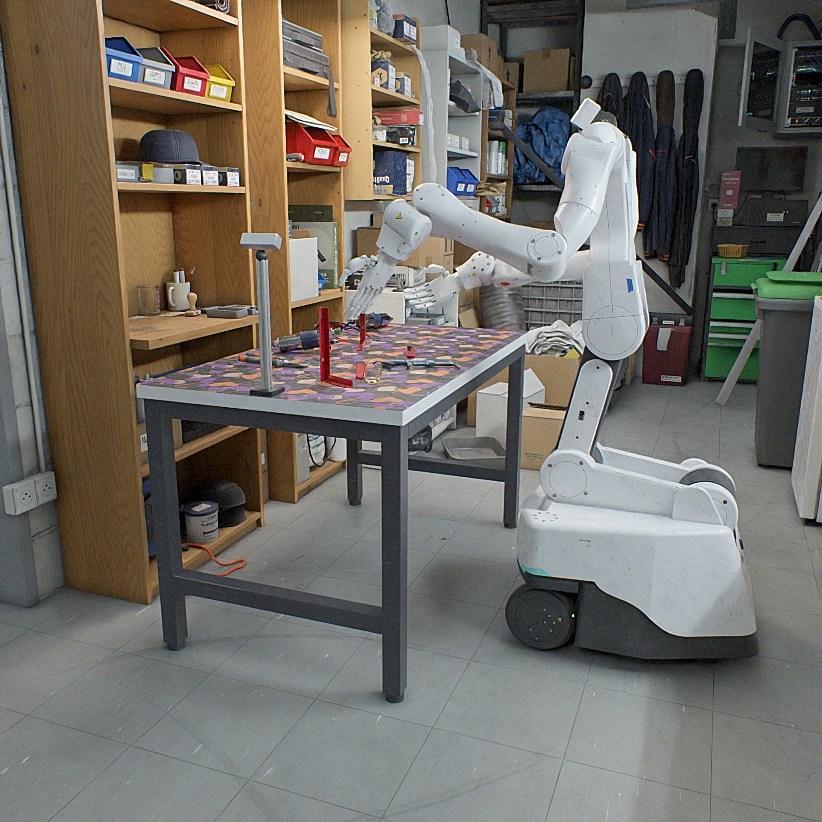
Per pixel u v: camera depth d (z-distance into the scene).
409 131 3.526
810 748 1.764
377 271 1.844
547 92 5.422
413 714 1.875
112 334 2.186
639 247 5.377
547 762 1.716
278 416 1.840
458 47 4.031
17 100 2.115
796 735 1.807
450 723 1.843
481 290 4.410
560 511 2.104
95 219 2.116
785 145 5.497
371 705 1.908
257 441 2.873
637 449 3.927
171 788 1.634
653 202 5.160
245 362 2.232
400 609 1.847
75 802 1.594
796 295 3.368
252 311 2.657
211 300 2.802
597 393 2.107
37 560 2.379
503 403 3.879
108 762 1.709
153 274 2.717
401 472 1.768
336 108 3.175
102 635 2.211
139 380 2.452
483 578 2.560
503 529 2.948
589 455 2.160
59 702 1.913
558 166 5.365
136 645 2.162
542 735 1.803
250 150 2.894
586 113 1.953
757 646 2.032
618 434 4.183
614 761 1.720
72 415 2.307
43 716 1.861
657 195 5.076
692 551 1.988
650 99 5.141
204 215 2.731
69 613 2.328
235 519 2.815
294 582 2.527
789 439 3.566
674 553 1.986
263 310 1.812
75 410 2.298
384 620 1.868
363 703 1.915
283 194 2.889
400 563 1.818
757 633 2.119
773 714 1.882
